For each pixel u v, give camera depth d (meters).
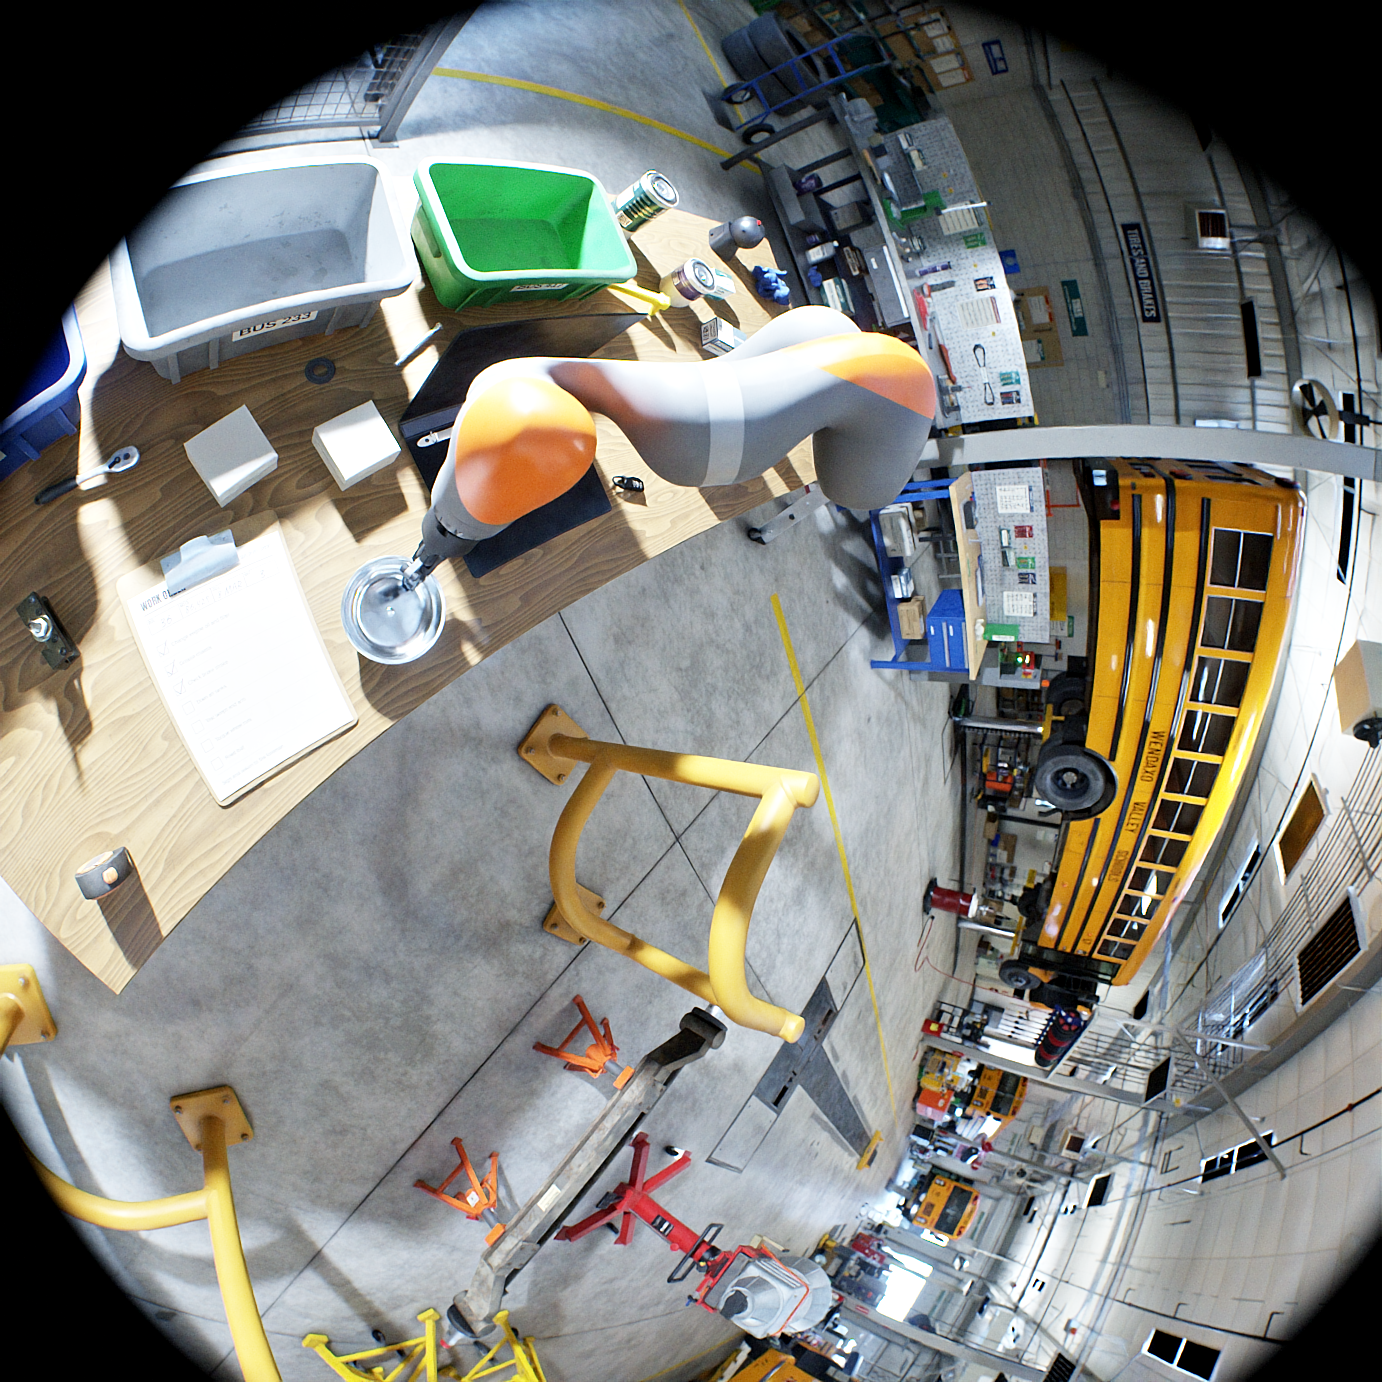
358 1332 0.834
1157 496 2.960
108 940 0.255
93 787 0.249
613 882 2.004
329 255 0.290
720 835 2.561
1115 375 5.115
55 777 0.205
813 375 0.363
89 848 0.244
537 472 0.350
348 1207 1.002
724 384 0.358
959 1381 6.513
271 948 0.939
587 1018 1.827
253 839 0.429
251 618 0.395
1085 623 8.563
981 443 2.691
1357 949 1.711
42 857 0.187
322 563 0.457
